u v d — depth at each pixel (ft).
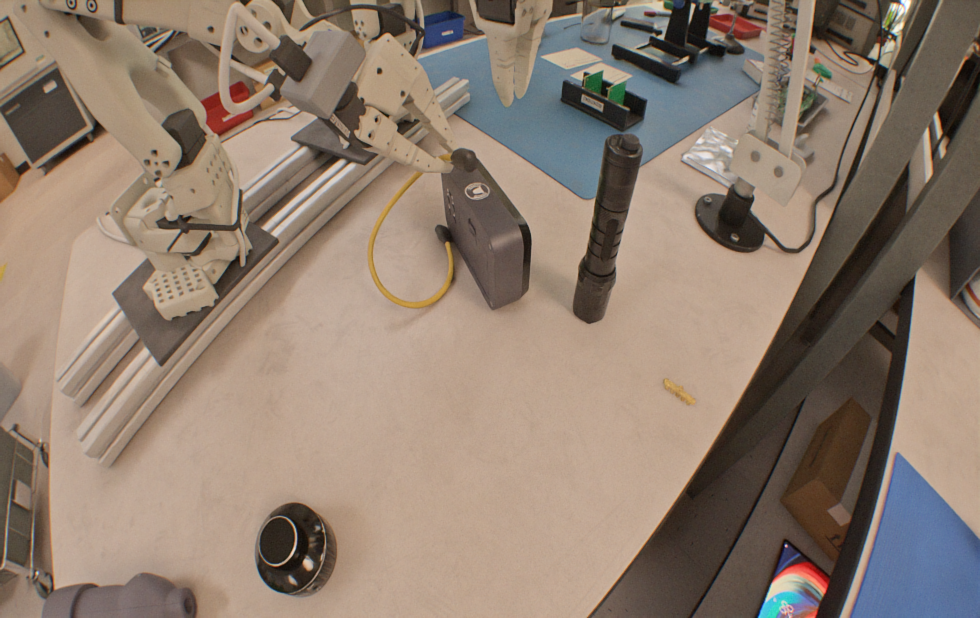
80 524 0.668
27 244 5.732
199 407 0.890
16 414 3.418
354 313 1.077
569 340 1.029
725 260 1.217
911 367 0.960
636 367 0.981
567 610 0.669
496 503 0.791
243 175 1.530
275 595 0.658
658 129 1.717
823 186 1.550
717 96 2.036
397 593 0.682
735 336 1.037
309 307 1.089
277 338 1.024
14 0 4.798
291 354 0.995
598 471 0.829
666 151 1.611
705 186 1.466
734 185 1.235
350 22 7.542
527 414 0.909
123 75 0.547
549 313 1.080
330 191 1.259
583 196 1.380
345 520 0.759
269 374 0.957
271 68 6.175
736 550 2.438
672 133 1.703
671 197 1.408
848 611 0.605
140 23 0.467
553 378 0.964
